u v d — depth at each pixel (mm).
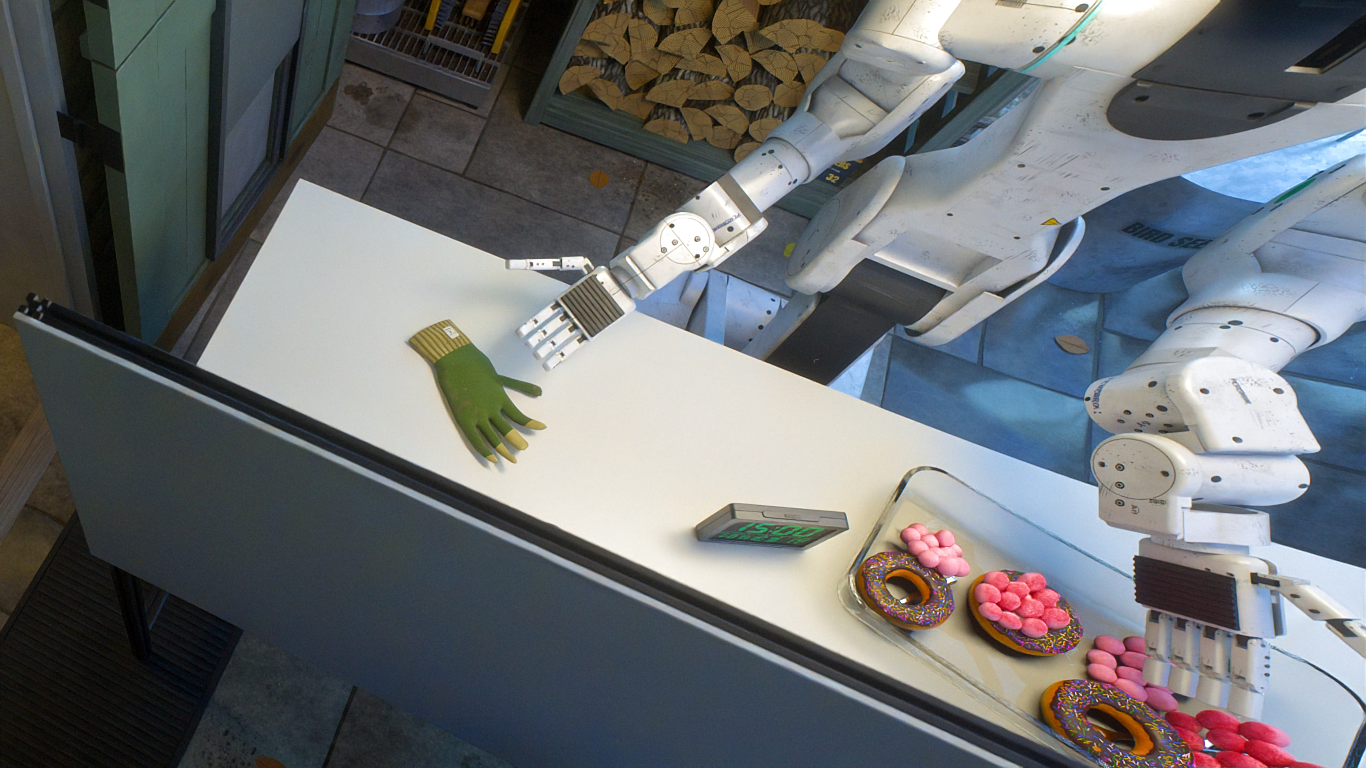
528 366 1465
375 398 1433
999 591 1273
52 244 1897
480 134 2723
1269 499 1177
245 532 919
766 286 2520
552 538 672
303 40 2063
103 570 2125
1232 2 985
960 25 1061
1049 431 2358
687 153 2605
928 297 1386
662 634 677
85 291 2037
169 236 1963
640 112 2631
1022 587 1270
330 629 1072
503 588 740
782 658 637
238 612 1205
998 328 2484
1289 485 1167
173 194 1866
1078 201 1158
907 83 1295
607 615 693
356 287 1519
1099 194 1141
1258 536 1170
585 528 1353
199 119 1801
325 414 1418
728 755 821
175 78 1609
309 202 1591
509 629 809
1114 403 1226
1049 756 618
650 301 2041
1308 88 995
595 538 1347
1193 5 992
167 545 1091
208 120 1848
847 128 1347
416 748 1985
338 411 1421
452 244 1562
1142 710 1238
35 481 2212
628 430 1423
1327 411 2403
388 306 1506
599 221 2597
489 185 2644
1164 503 1171
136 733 1977
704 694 733
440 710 1148
